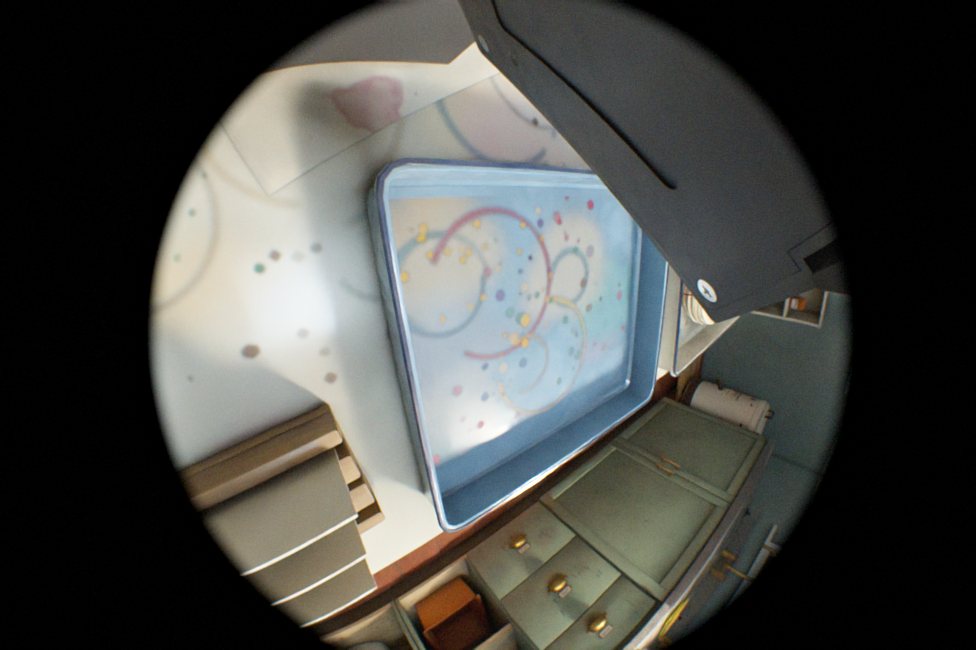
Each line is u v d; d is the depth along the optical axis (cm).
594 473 175.0
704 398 229.3
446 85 18.6
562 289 29.3
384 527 24.1
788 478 206.5
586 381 35.4
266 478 14.7
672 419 208.6
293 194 15.5
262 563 10.6
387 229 15.2
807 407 202.3
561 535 141.3
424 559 138.3
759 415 198.5
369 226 18.3
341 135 16.0
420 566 137.9
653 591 110.1
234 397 15.9
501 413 28.4
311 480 15.0
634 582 116.6
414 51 14.6
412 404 18.6
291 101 14.0
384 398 21.6
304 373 18.0
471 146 20.8
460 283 22.6
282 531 12.2
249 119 13.0
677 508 145.3
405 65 16.8
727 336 243.3
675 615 106.4
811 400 198.8
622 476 170.1
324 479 15.0
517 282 25.8
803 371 200.4
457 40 14.2
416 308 21.0
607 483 167.1
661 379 246.5
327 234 17.0
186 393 14.2
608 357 37.0
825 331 181.0
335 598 13.8
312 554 13.7
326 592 14.1
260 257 15.3
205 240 13.4
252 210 14.5
